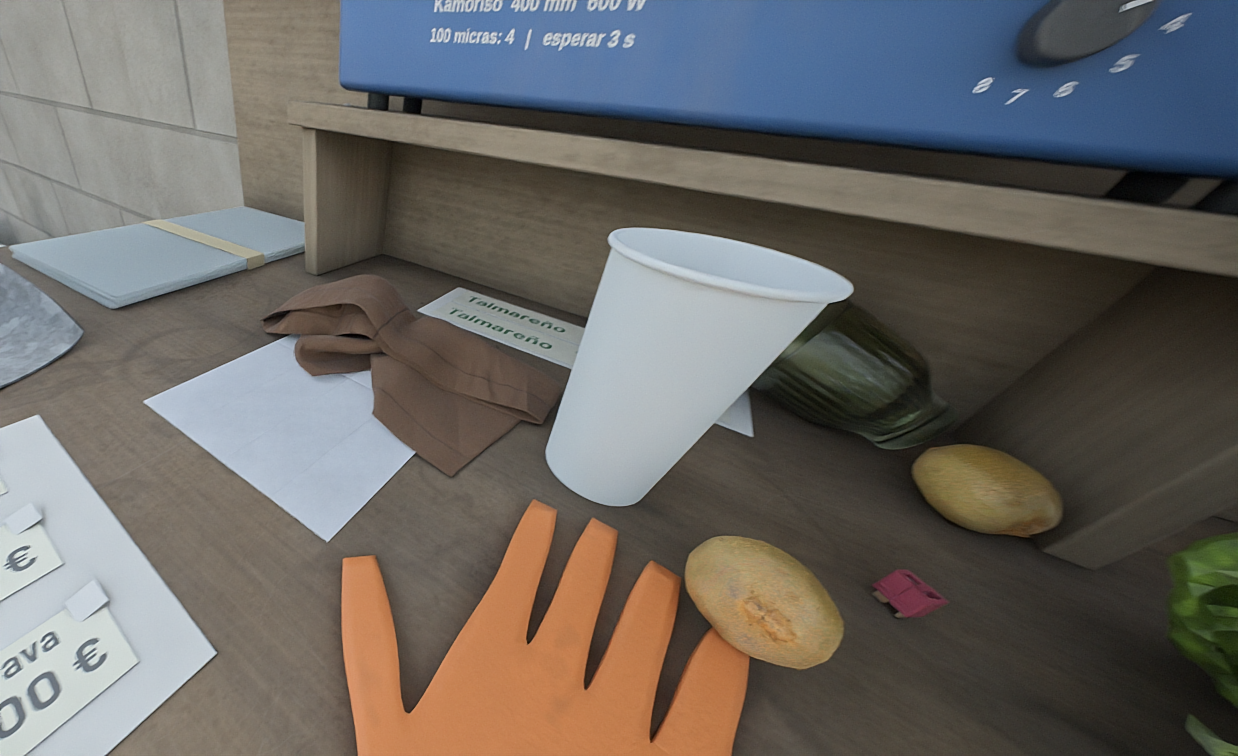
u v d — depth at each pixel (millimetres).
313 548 194
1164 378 219
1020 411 283
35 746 128
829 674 169
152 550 186
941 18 183
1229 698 170
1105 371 246
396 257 569
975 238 281
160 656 151
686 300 157
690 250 212
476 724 139
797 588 145
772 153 319
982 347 299
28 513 191
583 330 423
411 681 153
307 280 471
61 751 128
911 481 275
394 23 317
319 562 189
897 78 196
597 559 196
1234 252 160
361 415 278
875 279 316
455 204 486
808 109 216
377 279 333
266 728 138
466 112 435
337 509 213
